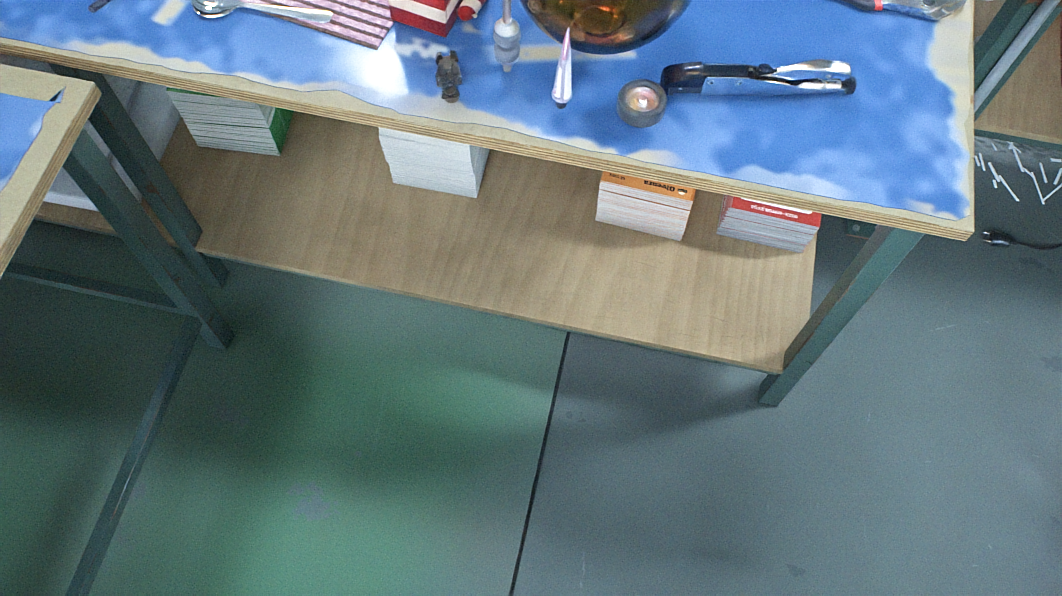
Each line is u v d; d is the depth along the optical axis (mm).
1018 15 1351
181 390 1730
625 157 1076
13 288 1821
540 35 1157
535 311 1623
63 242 1870
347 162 1759
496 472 1670
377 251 1672
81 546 1596
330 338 1784
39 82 1110
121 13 1161
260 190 1727
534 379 1753
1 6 1163
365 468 1668
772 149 1084
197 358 1760
